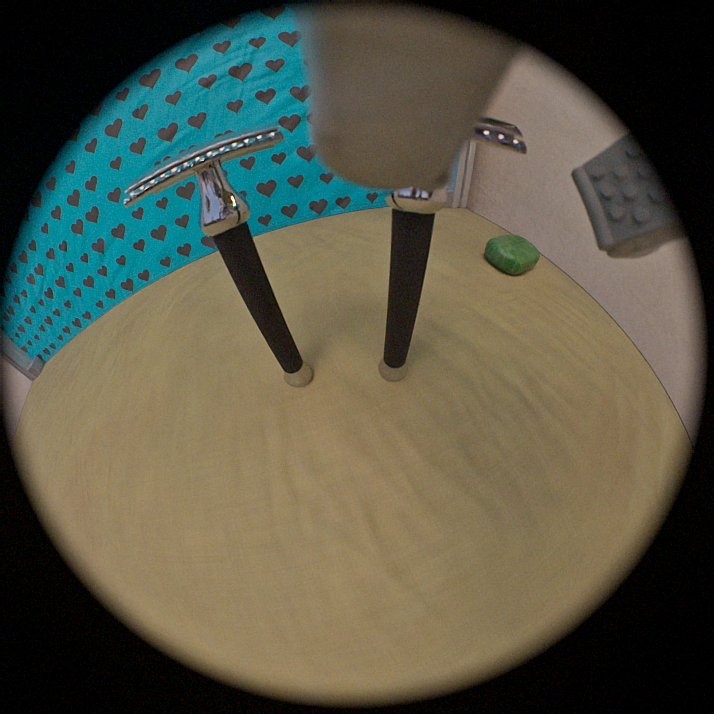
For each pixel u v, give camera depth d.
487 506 0.088
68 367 0.182
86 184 0.104
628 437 0.082
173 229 0.241
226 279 0.237
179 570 0.066
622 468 0.071
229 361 0.160
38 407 0.131
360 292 0.196
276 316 0.097
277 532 0.089
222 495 0.100
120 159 0.117
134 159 0.131
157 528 0.081
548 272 0.214
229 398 0.140
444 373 0.141
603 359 0.129
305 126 0.205
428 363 0.147
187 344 0.177
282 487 0.105
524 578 0.056
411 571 0.073
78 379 0.163
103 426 0.124
